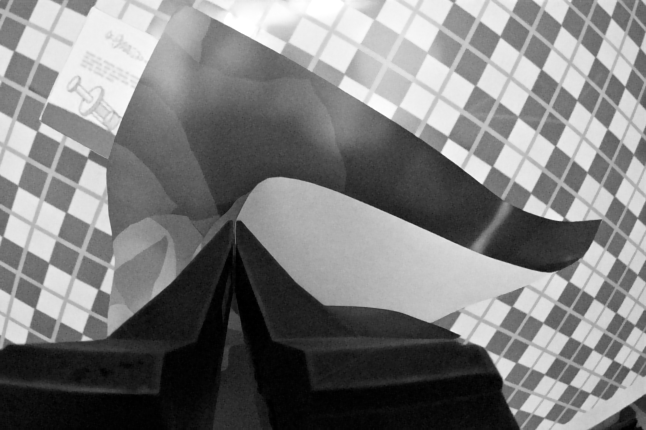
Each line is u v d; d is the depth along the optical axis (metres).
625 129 0.241
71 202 0.218
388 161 0.167
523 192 0.243
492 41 0.220
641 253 0.265
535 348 0.271
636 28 0.225
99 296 0.231
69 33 0.197
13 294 0.226
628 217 0.256
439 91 0.224
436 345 0.055
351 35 0.213
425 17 0.214
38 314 0.230
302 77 0.155
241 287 0.105
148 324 0.073
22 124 0.205
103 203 0.220
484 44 0.220
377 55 0.216
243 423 0.177
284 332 0.075
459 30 0.217
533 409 0.286
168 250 0.199
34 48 0.196
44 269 0.224
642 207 0.256
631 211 0.256
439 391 0.052
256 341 0.089
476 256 0.130
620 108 0.237
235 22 0.206
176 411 0.057
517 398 0.281
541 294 0.261
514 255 0.173
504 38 0.220
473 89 0.225
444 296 0.146
